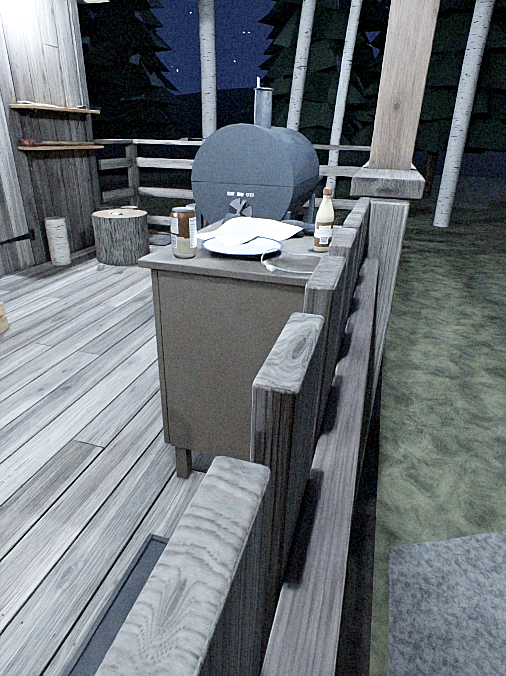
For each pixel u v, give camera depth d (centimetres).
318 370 24.8
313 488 28.2
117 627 97.9
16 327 245.7
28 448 152.7
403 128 99.9
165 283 110.8
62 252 356.7
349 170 399.8
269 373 18.2
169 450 153.4
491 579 112.1
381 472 147.5
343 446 32.2
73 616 100.2
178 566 10.4
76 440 157.4
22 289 304.4
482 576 112.8
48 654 92.8
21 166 329.1
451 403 187.0
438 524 128.1
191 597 9.7
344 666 93.3
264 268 104.0
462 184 1111.0
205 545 11.0
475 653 95.8
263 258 112.4
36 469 143.4
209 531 11.3
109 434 160.8
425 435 166.4
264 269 103.2
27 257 348.0
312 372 21.5
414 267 383.6
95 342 230.5
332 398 38.0
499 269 383.8
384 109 99.5
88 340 232.5
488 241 489.4
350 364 43.8
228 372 116.5
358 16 545.1
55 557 114.0
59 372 201.1
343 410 36.4
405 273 365.9
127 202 699.5
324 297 28.2
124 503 131.0
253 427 18.5
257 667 17.7
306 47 544.0
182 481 139.9
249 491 12.6
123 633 9.0
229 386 118.3
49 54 339.1
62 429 162.9
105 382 194.0
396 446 160.1
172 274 109.1
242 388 117.3
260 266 105.5
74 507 129.2
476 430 170.0
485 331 258.4
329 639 19.8
